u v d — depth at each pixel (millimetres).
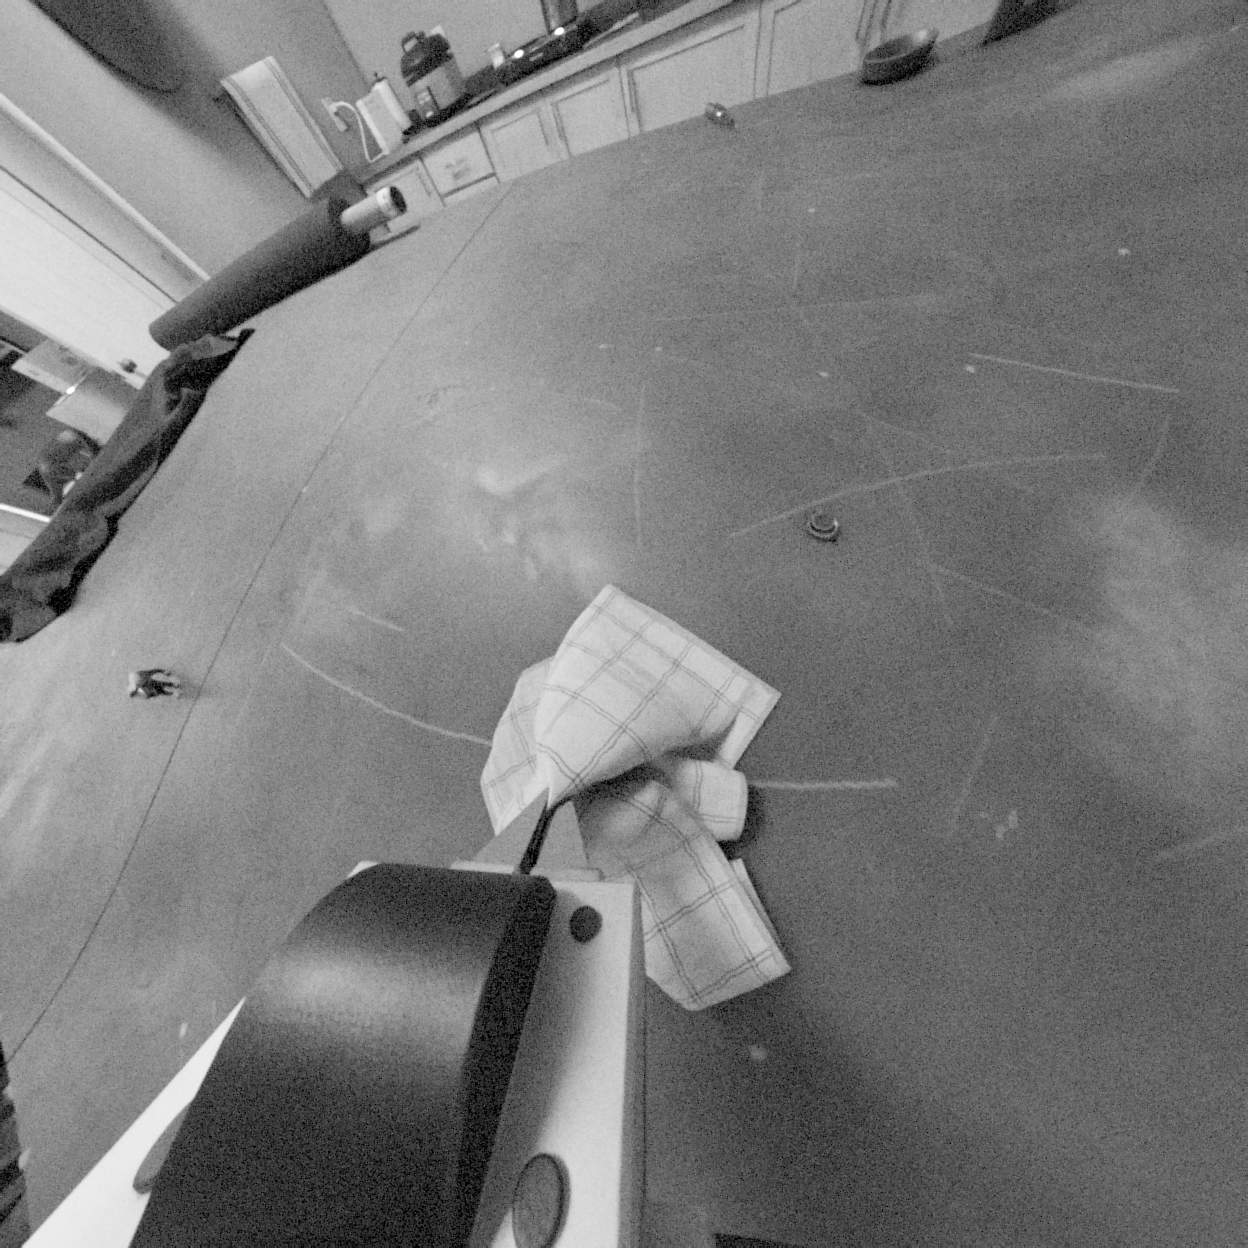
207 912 236
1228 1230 94
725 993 136
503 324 426
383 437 404
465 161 1521
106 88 935
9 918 302
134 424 818
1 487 2224
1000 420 206
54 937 274
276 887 227
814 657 189
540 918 56
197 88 1077
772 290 311
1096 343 206
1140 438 178
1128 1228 96
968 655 168
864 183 346
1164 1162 98
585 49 1137
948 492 200
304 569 353
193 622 392
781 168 406
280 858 235
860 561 201
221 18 1114
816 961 142
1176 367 185
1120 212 240
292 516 403
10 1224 985
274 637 328
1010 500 188
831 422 240
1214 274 200
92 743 375
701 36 1063
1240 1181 95
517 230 557
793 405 254
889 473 215
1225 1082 100
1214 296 195
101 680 426
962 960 128
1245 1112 98
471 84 1525
